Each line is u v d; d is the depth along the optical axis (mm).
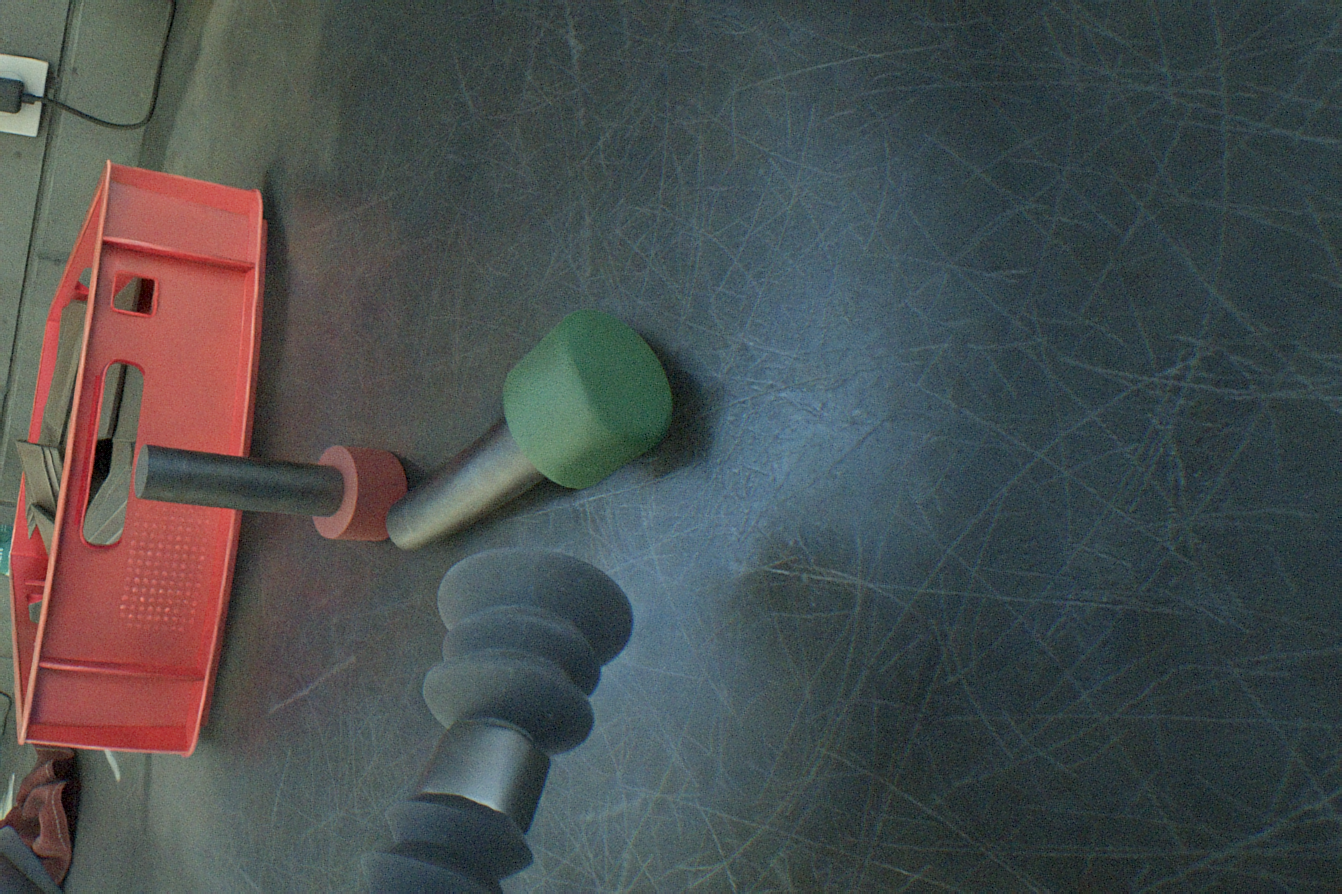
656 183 74
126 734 209
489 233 119
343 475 139
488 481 90
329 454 148
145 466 139
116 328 247
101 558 226
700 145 65
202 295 254
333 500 136
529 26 108
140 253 255
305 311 213
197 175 405
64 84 666
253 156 295
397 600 126
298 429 202
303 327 213
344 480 138
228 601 227
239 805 167
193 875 178
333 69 212
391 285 159
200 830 187
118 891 246
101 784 336
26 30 642
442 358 131
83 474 233
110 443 422
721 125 60
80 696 213
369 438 156
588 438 66
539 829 63
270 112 278
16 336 788
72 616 220
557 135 99
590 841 52
